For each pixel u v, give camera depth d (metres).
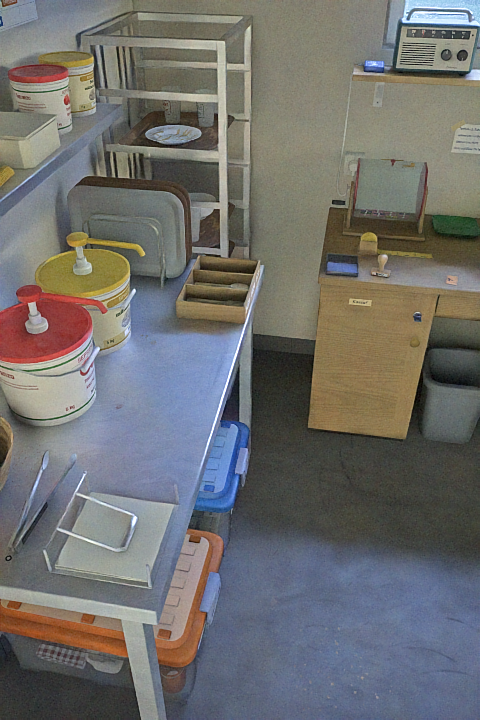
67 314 1.350
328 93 2.298
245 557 2.078
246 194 2.493
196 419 1.368
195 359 1.546
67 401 1.323
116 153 2.236
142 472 1.241
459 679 1.759
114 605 1.009
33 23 1.583
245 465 2.003
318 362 2.296
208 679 1.754
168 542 1.107
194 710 1.687
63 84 1.423
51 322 1.324
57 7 1.696
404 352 2.205
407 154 2.378
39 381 1.261
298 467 2.409
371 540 2.137
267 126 2.407
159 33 2.277
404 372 2.256
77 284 1.455
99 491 1.201
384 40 2.228
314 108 2.338
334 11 2.139
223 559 2.072
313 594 1.970
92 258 1.560
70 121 1.487
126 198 1.758
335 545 2.119
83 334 1.283
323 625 1.886
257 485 2.333
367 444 2.513
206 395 1.435
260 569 2.042
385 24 2.199
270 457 2.451
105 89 1.909
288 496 2.292
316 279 2.764
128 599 1.017
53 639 1.550
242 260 1.861
